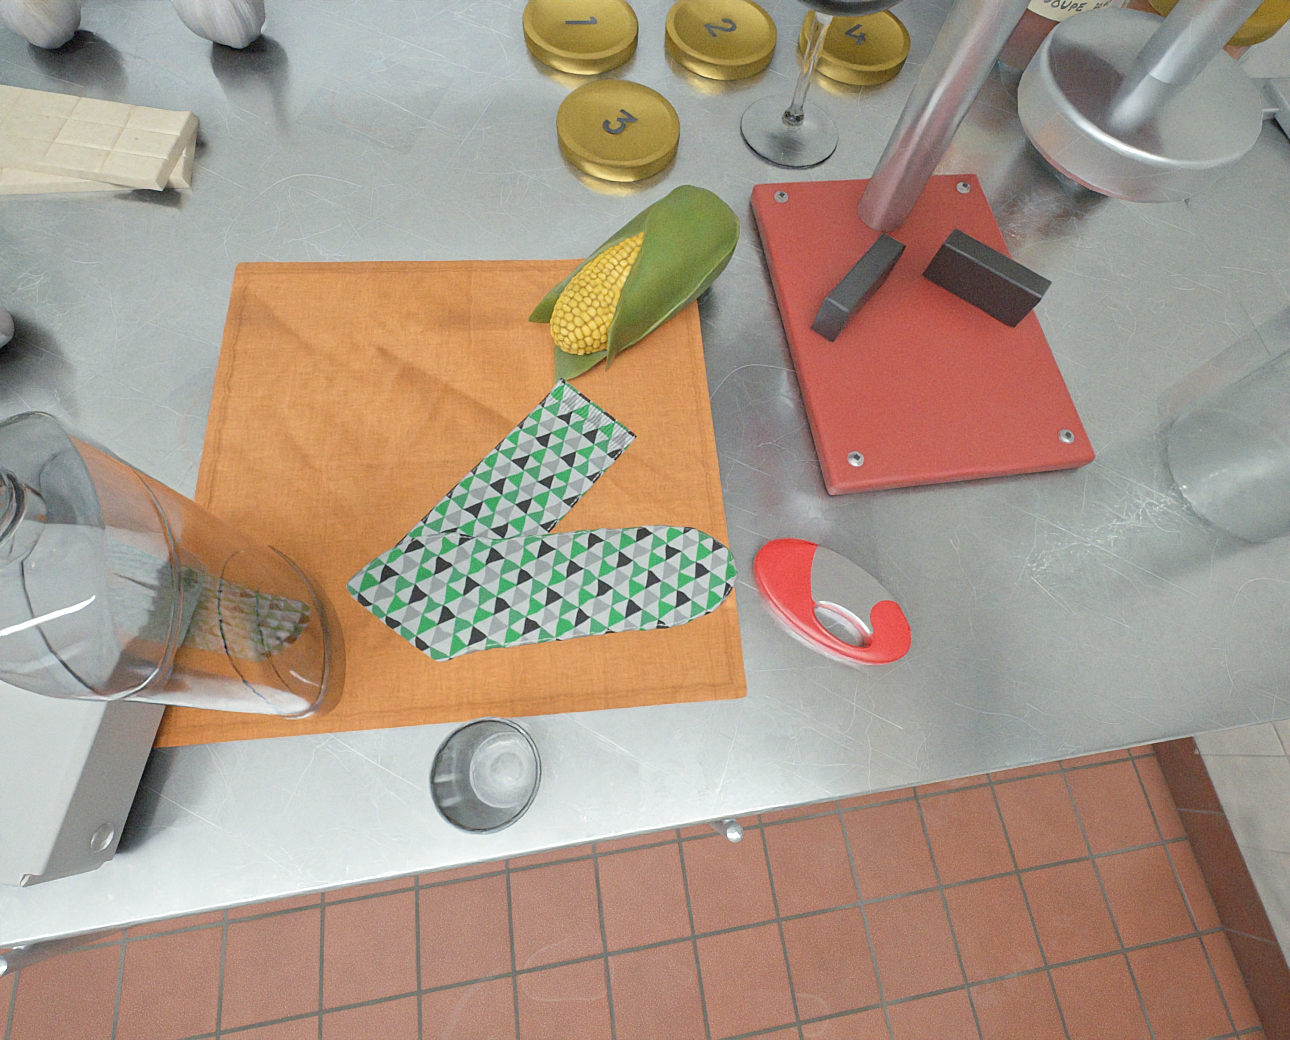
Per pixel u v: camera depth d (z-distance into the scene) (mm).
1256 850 1039
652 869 1074
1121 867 1135
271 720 301
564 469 355
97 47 442
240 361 365
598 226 422
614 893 1057
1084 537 371
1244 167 584
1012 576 359
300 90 443
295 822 288
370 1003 979
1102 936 1094
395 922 1018
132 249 387
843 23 501
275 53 453
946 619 347
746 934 1052
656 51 487
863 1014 1026
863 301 380
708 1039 998
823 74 493
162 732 295
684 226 349
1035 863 1126
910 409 375
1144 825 1164
